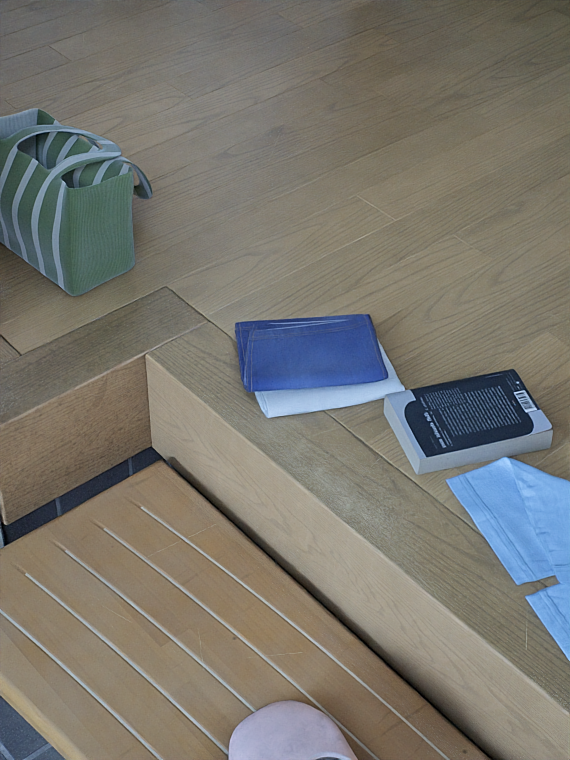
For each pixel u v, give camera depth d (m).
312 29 2.296
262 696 1.417
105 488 1.754
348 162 1.972
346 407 1.563
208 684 1.427
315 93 2.127
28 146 1.822
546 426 1.499
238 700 1.412
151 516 1.611
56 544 1.575
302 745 1.290
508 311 1.707
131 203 1.697
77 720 1.390
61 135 1.777
